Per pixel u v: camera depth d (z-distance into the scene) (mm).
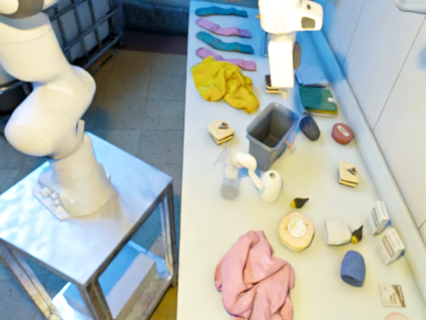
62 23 2105
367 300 937
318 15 621
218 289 820
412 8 344
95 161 956
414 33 1055
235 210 1027
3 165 1855
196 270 874
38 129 719
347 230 1019
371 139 1273
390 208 1144
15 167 1863
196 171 1089
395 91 1155
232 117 1308
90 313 1017
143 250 1588
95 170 962
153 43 2979
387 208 1162
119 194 1066
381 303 942
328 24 1747
